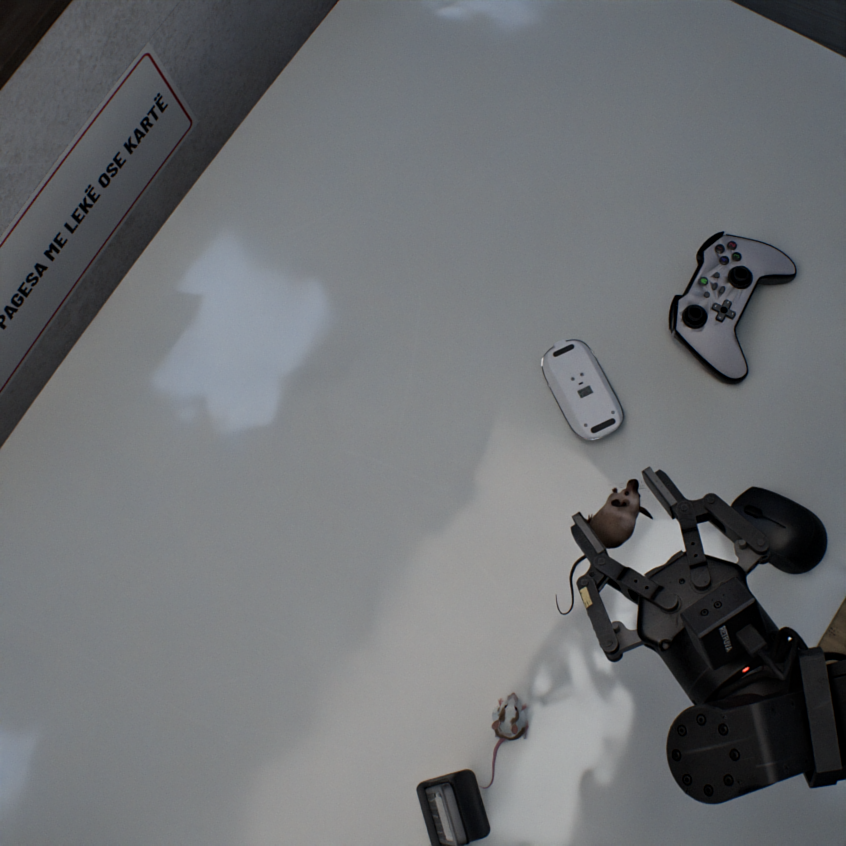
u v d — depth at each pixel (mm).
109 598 1153
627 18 1261
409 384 1173
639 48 1248
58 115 1141
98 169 1251
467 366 1170
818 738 618
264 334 1210
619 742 1048
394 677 1093
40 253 1237
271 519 1153
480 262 1200
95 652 1139
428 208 1226
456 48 1278
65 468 1199
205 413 1195
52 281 1284
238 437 1182
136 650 1134
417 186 1235
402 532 1132
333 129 1269
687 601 737
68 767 1109
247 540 1150
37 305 1282
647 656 1067
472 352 1174
